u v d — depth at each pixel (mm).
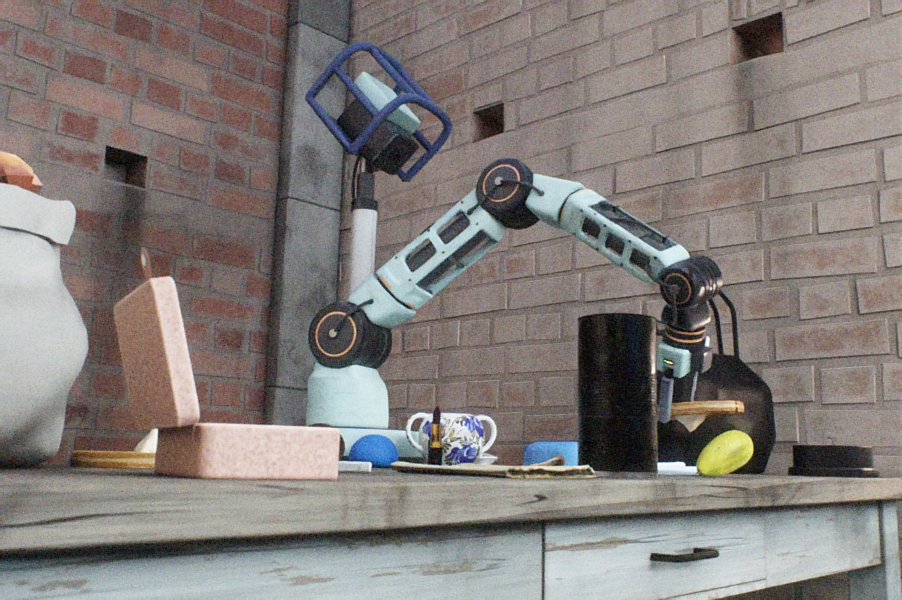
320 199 2937
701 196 2081
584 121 2350
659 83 2205
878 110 1830
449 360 2559
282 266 2813
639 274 1430
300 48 2940
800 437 1844
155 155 2589
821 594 1769
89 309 2400
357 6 3111
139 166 2601
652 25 2249
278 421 2730
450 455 1421
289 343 2787
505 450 2369
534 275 2391
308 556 669
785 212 1936
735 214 2014
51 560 532
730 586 1150
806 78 1947
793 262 1907
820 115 1916
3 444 786
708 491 1033
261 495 588
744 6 2075
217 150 2748
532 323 2370
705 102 2112
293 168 2868
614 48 2320
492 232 1598
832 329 1829
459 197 2627
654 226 2159
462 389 2509
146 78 2595
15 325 817
